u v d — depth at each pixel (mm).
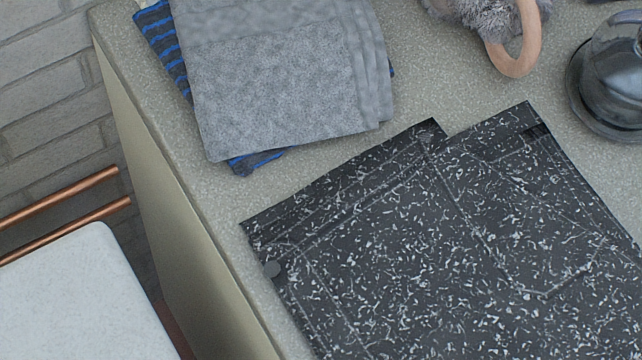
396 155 1057
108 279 1072
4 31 1103
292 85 1046
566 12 1156
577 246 1015
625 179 1081
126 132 1300
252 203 1056
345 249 1008
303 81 1048
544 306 988
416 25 1142
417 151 1058
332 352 981
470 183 1035
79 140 1354
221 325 1336
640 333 984
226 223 1046
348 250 1007
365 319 986
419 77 1118
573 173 1065
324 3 1075
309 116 1055
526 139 1074
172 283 1666
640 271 1012
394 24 1142
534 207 1029
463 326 979
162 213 1352
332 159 1077
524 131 1079
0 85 1174
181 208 1168
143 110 1094
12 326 1050
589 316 987
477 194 1029
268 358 1098
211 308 1349
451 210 1023
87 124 1332
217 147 1033
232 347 1339
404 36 1136
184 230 1233
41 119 1270
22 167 1336
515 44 1138
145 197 1445
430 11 1148
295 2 1075
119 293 1067
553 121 1104
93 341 1047
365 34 1071
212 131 1033
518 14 1073
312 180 1068
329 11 1071
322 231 1017
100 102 1307
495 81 1119
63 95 1253
